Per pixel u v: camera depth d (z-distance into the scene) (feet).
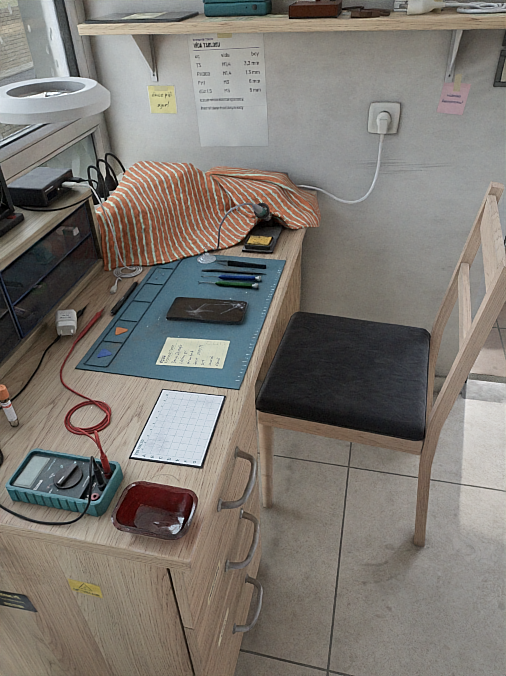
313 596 4.387
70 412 2.747
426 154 4.760
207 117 5.013
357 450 5.627
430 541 4.744
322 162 5.018
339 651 4.038
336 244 5.491
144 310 3.487
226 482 2.838
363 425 4.035
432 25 3.633
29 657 3.303
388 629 4.153
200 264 3.966
